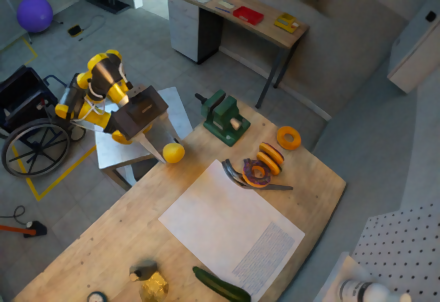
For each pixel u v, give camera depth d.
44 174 1.666
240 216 0.639
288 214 0.633
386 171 0.479
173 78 2.135
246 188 0.668
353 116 1.148
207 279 0.521
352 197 0.585
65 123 1.917
